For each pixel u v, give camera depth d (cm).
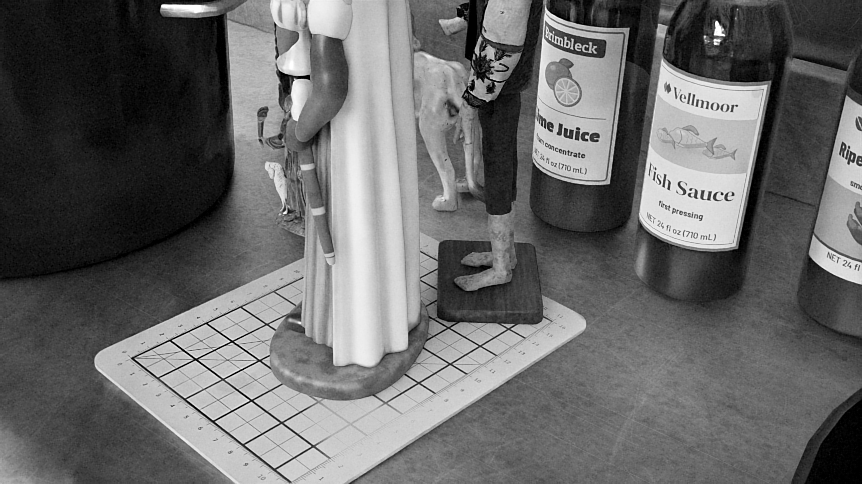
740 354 64.6
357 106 52.8
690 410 59.9
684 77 62.7
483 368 62.1
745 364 63.7
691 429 58.5
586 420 58.9
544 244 74.9
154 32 66.9
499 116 61.8
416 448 56.5
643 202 69.0
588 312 67.9
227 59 77.8
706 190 64.9
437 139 76.9
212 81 74.1
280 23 55.7
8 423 57.2
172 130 70.9
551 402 60.1
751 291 70.6
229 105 78.8
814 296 67.0
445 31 66.8
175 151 71.7
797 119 79.0
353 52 51.6
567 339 64.9
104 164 67.8
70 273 69.9
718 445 57.5
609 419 59.0
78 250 69.4
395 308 59.8
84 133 66.1
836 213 63.7
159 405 58.4
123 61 65.8
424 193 80.8
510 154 63.6
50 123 64.7
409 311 62.4
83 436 56.5
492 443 57.1
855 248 63.4
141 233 71.7
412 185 59.2
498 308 65.7
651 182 67.5
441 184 82.2
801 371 63.3
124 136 67.9
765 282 71.6
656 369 63.0
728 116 62.4
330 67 50.7
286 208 76.2
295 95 53.4
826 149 78.5
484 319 65.8
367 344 59.2
